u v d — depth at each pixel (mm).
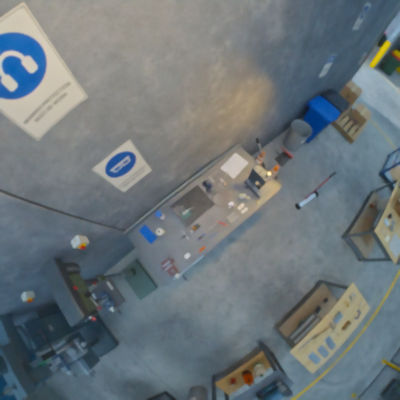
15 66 251
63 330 1597
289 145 3024
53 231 999
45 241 988
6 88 274
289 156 3084
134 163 1171
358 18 1042
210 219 1943
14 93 310
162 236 1897
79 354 1357
